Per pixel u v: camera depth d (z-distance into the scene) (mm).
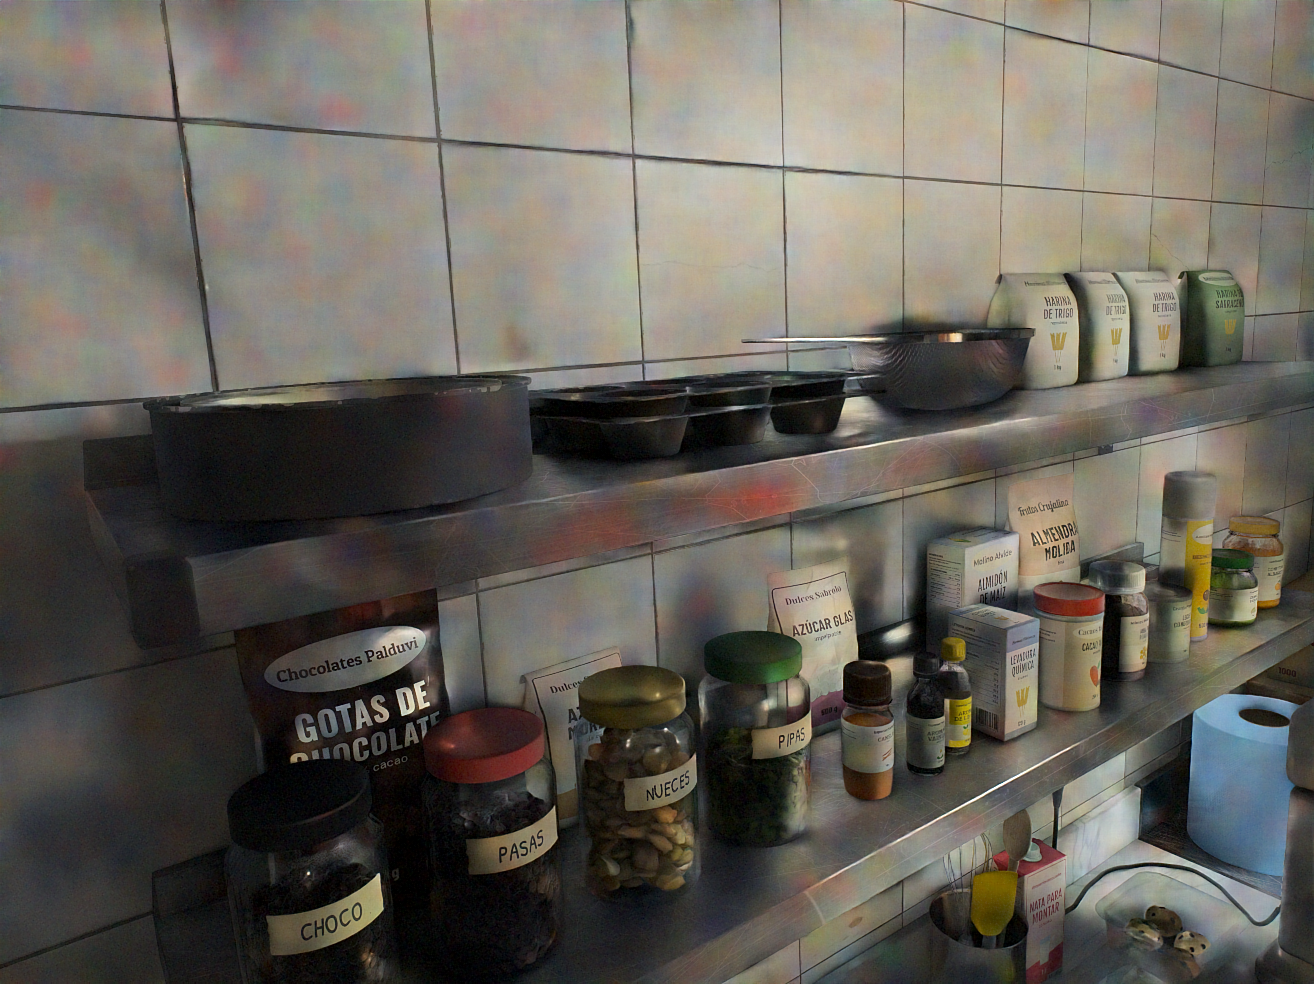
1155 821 1667
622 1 856
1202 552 1151
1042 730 946
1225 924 1402
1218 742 1541
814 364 1056
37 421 632
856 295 1083
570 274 858
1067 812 1516
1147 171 1423
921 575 1217
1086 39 1289
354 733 667
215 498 500
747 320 990
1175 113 1451
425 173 768
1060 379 1082
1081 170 1319
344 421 489
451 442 521
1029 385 1059
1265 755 1486
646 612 957
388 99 743
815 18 995
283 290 714
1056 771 896
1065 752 902
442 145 774
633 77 873
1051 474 1368
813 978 1186
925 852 786
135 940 708
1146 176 1423
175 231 666
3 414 620
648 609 958
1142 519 1544
